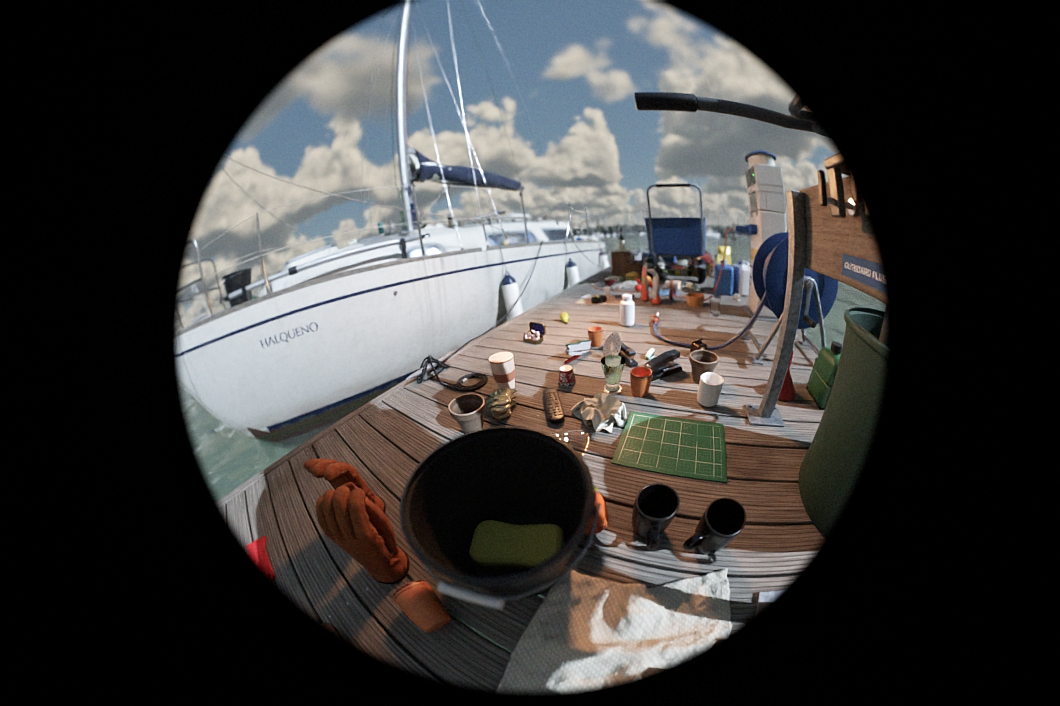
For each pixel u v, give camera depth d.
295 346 1.252
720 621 0.144
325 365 1.460
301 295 1.194
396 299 1.664
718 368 0.855
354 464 0.612
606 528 0.405
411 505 0.280
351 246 1.828
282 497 0.424
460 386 1.011
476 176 3.401
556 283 3.146
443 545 0.297
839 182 0.139
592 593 0.276
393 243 1.710
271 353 1.138
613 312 1.704
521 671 0.146
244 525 0.264
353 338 1.538
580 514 0.300
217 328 0.800
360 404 1.895
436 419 0.827
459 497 0.390
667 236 2.133
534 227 3.443
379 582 0.285
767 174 0.880
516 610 0.263
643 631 0.181
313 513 0.410
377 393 1.953
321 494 0.479
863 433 0.141
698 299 1.573
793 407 0.529
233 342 0.912
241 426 1.111
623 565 0.319
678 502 0.331
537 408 0.837
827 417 0.265
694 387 0.783
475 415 0.694
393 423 0.816
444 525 0.335
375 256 1.768
